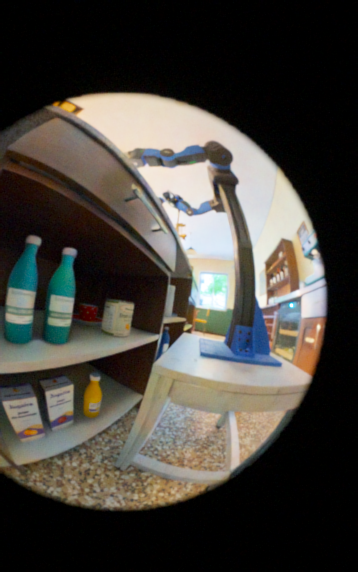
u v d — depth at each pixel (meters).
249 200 0.990
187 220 2.480
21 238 0.313
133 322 0.646
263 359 0.150
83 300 0.831
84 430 0.282
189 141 0.569
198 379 0.145
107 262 0.519
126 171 0.221
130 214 0.257
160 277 0.582
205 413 0.454
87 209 0.192
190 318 1.745
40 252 0.462
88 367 0.767
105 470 0.164
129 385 0.608
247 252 0.234
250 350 0.193
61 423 0.263
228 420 0.254
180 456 0.208
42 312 0.561
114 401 0.482
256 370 0.127
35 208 0.175
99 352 0.267
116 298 0.732
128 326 0.429
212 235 2.658
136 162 0.303
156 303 0.582
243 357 0.185
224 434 0.243
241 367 0.156
